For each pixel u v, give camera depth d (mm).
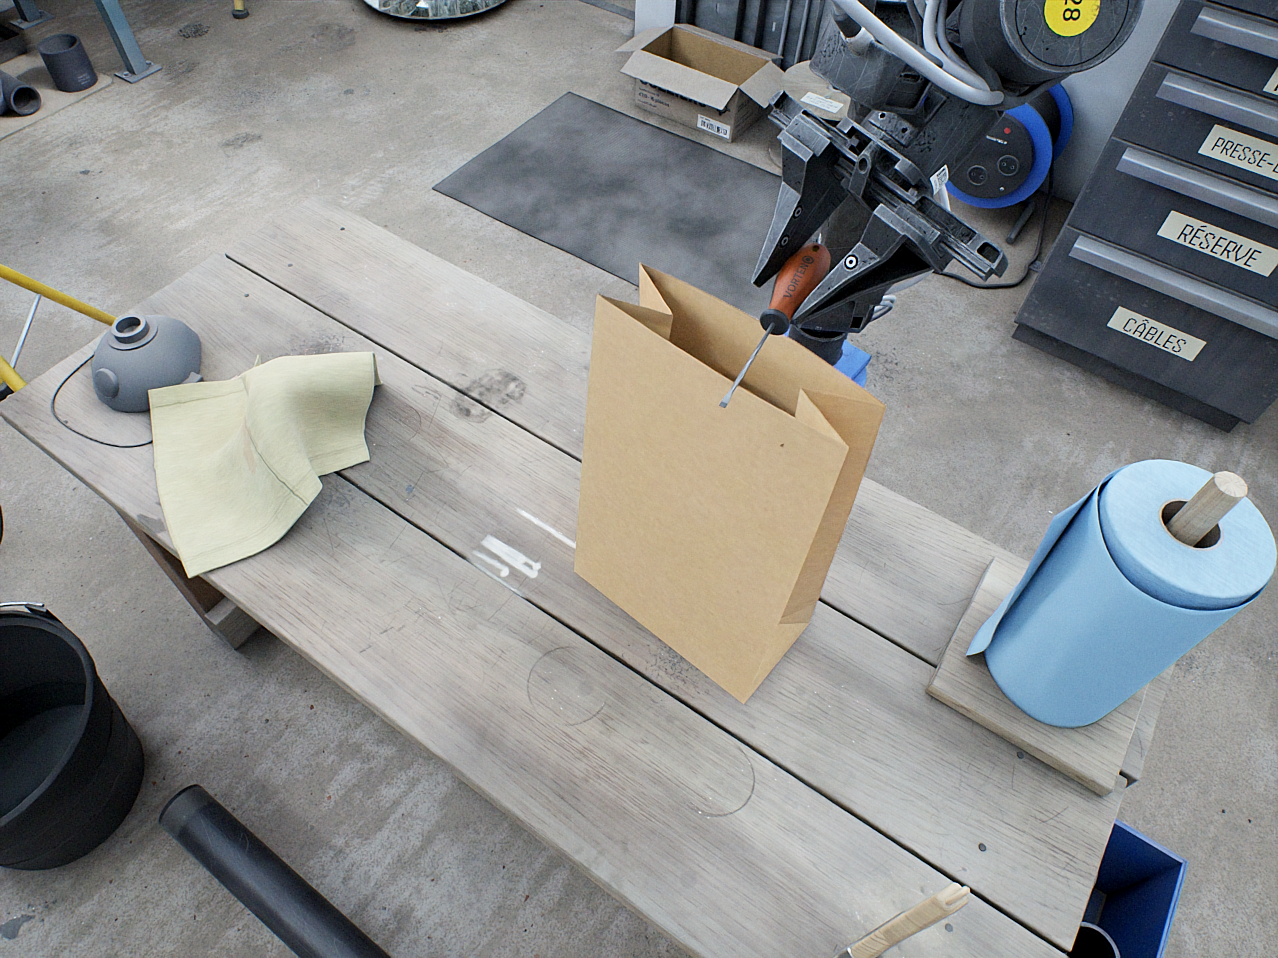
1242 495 528
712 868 659
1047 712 701
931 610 799
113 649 1308
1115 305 1544
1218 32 1163
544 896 1115
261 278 1057
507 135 2170
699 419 560
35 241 1888
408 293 1046
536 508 858
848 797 694
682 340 619
